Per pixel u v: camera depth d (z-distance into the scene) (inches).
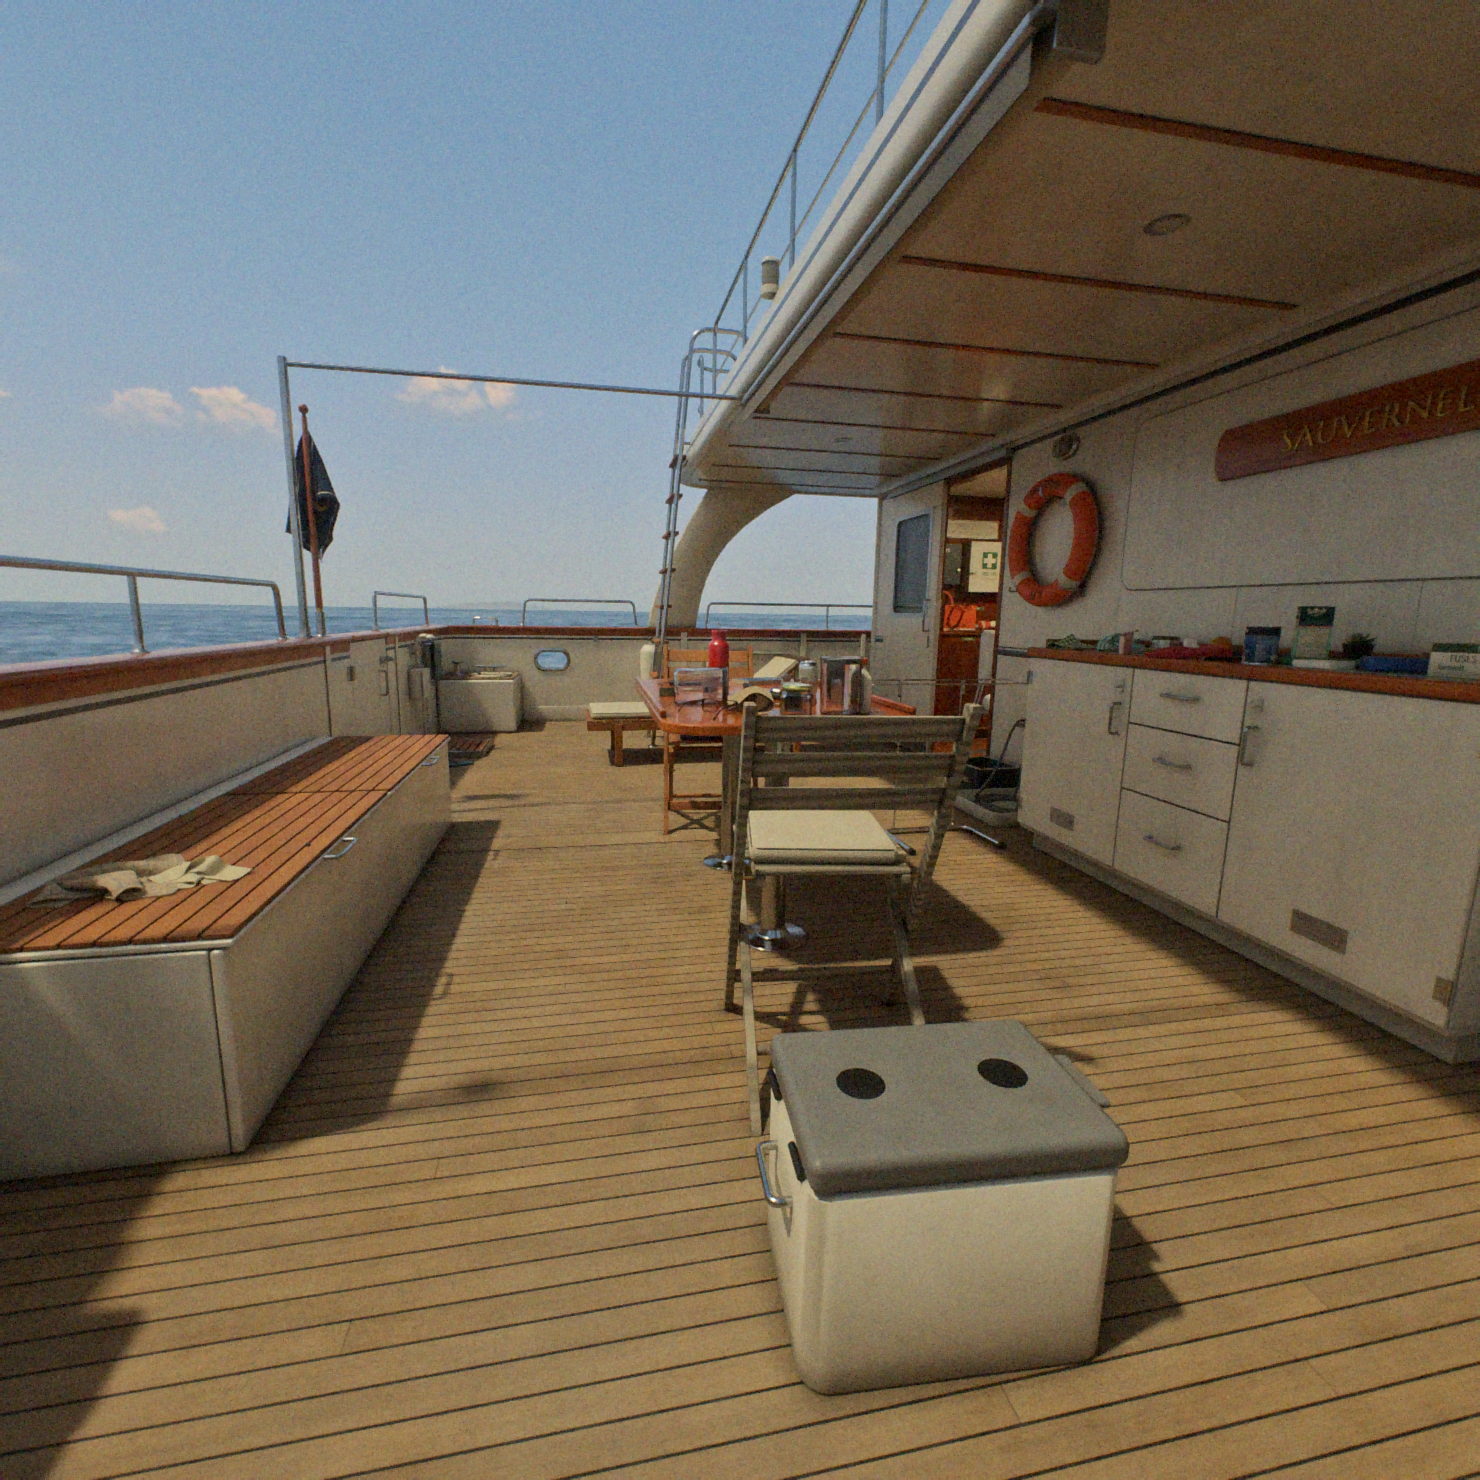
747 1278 44.53
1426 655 77.95
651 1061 65.86
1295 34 52.88
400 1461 34.69
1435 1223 49.47
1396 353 87.55
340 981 74.94
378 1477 34.03
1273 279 90.75
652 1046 68.14
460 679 234.19
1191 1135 57.53
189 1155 53.11
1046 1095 40.86
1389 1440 36.27
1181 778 93.39
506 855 120.35
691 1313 42.25
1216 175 69.77
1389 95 58.83
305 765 106.00
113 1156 52.04
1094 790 109.50
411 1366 39.04
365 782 96.33
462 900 101.49
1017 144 65.68
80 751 69.29
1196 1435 36.35
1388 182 70.42
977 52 55.10
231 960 52.37
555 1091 61.54
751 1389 38.16
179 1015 51.33
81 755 69.42
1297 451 99.23
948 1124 38.40
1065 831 116.35
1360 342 91.79
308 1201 49.75
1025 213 76.86
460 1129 56.86
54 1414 36.45
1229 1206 50.61
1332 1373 39.47
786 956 86.48
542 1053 66.78
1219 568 112.52
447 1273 44.53
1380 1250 47.26
